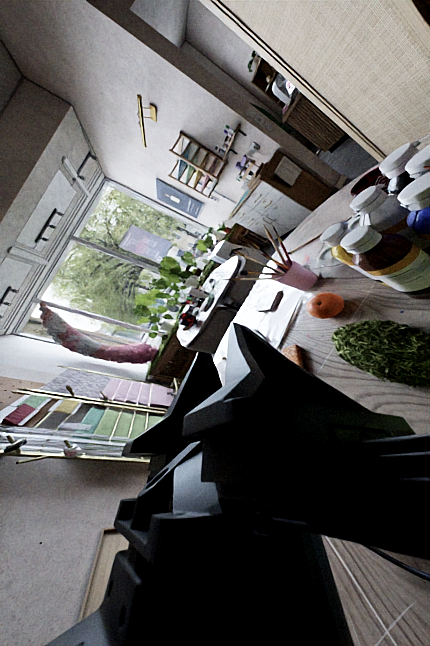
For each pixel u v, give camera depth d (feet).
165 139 7.242
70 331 10.031
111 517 3.735
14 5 4.805
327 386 0.244
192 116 6.079
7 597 2.493
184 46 11.096
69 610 2.548
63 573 2.844
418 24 1.988
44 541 3.111
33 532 3.173
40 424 5.367
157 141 7.449
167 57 4.906
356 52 2.384
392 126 3.017
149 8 7.862
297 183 6.625
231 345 0.300
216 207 10.464
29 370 7.845
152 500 0.181
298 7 2.219
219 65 11.657
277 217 7.850
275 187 6.424
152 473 0.390
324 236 0.867
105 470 4.648
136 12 7.439
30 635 2.290
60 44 5.311
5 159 6.789
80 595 2.697
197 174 7.534
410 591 0.537
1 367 7.424
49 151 7.247
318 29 2.325
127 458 4.744
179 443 0.324
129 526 0.180
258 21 2.470
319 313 1.209
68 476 4.231
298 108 8.136
